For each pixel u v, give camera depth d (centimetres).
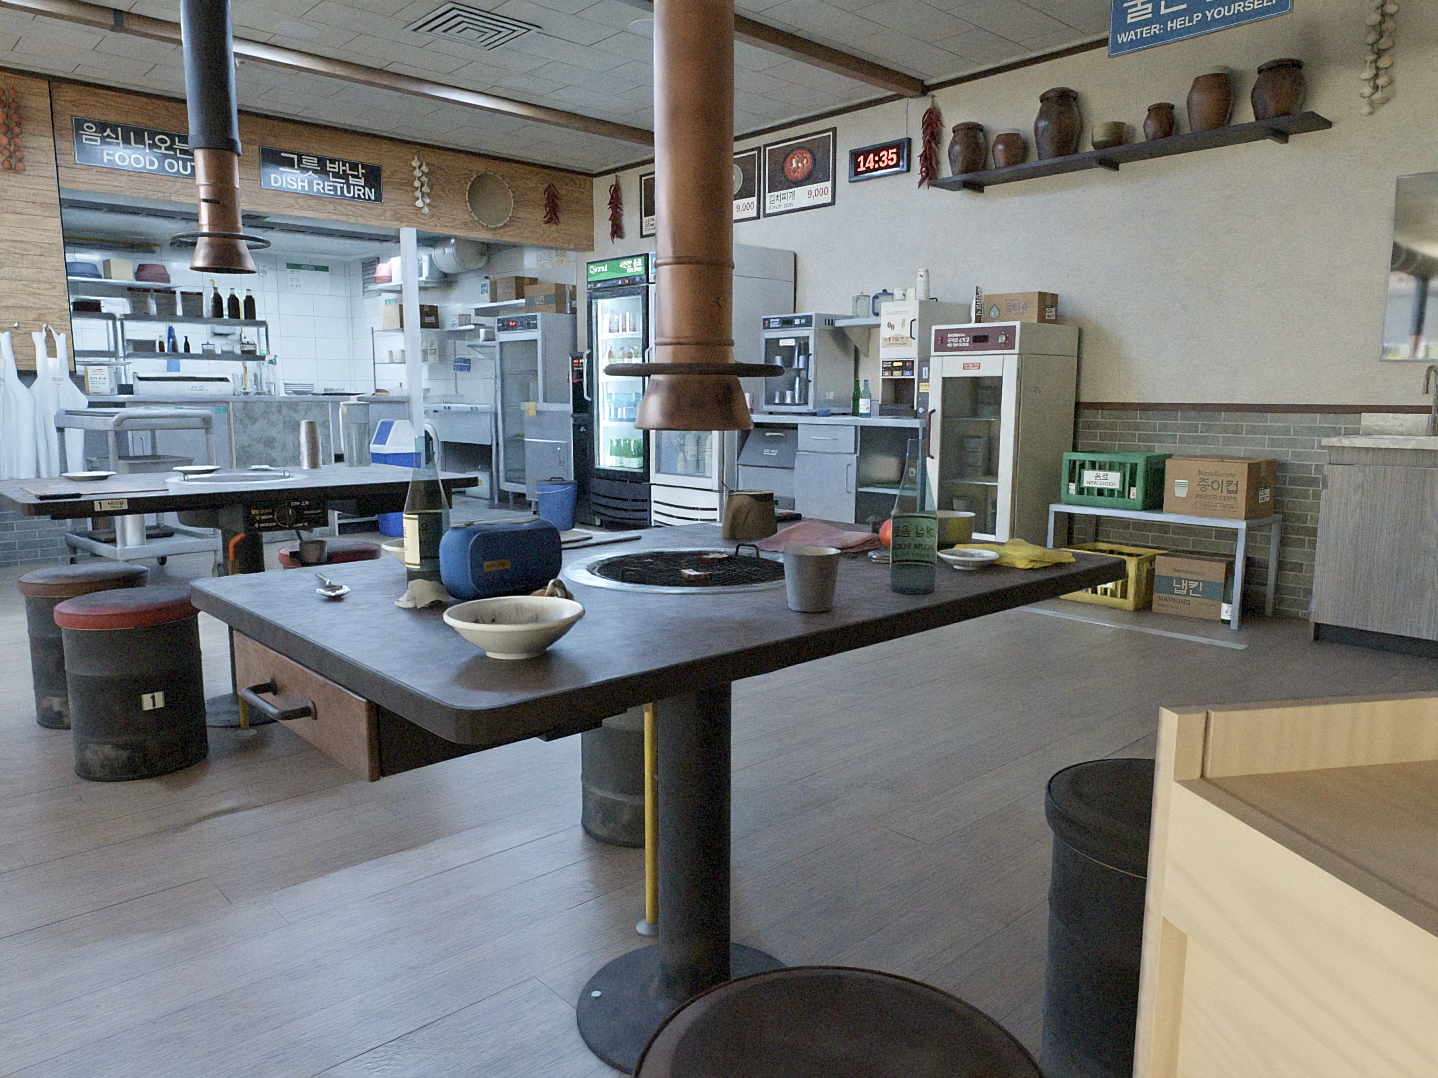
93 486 273.8
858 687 340.1
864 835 226.5
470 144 706.9
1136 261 488.5
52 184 556.8
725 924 158.0
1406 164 404.9
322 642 106.4
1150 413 490.9
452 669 96.3
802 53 492.4
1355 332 423.8
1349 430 429.2
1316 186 429.0
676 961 156.5
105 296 1060.4
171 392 614.0
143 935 183.5
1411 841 53.6
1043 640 406.1
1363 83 412.9
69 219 966.0
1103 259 500.4
